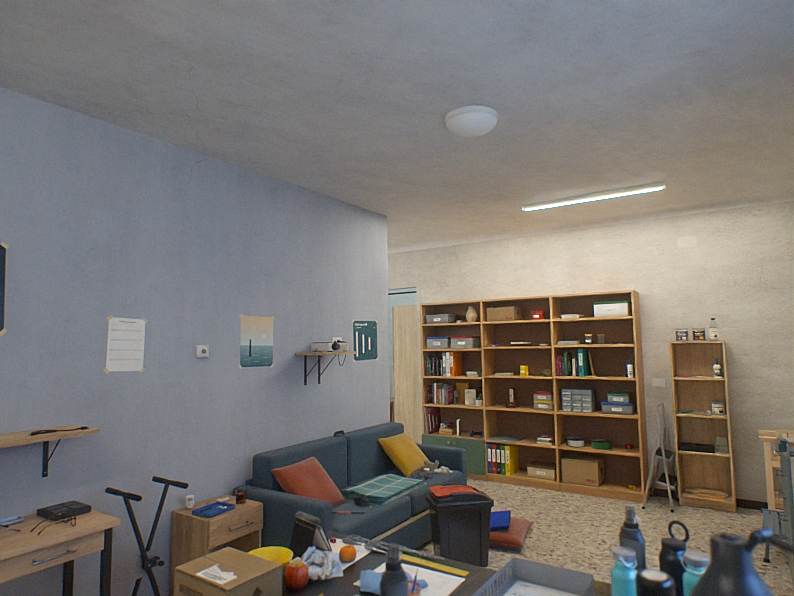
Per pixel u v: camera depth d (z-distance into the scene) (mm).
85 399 2751
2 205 2493
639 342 5112
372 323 4906
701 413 4821
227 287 3552
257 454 3538
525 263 5957
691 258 5035
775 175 4119
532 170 3896
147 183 3114
